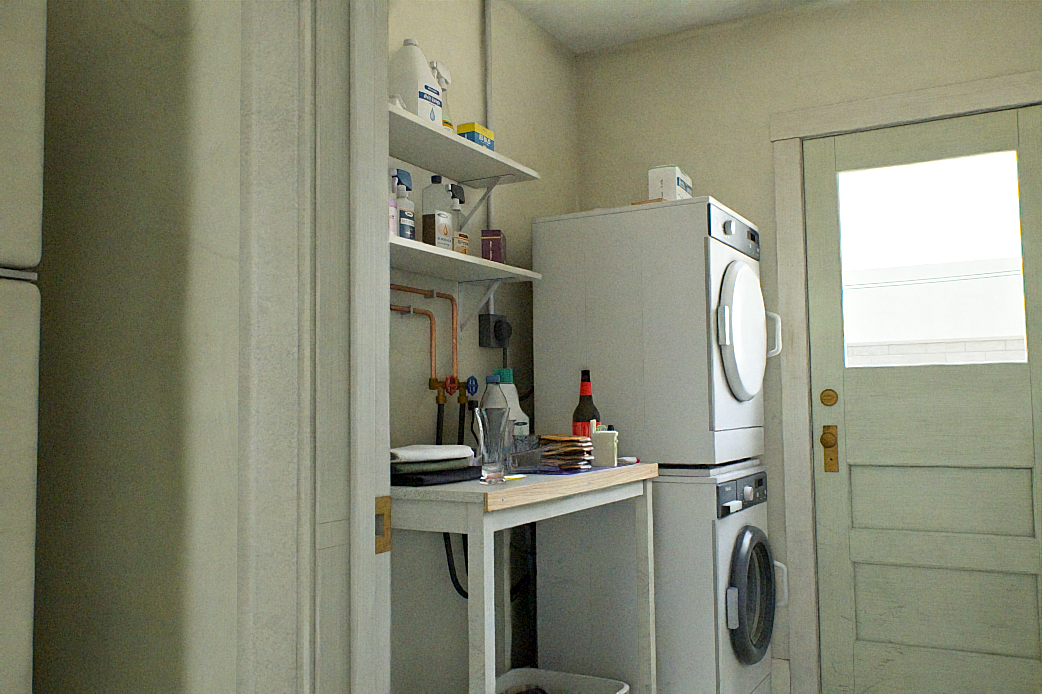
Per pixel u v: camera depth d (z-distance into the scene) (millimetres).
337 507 973
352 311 1002
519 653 3181
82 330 1154
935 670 3018
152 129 1107
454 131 2957
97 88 1164
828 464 3216
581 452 2434
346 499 987
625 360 2914
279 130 985
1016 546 2922
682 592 2782
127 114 1132
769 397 3330
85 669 1118
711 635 2732
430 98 2534
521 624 3202
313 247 965
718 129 3477
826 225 3264
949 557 3015
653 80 3619
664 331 2854
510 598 3022
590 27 3505
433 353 2734
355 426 992
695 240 2819
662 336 2856
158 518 1067
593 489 2281
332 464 969
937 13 3116
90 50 1175
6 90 806
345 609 977
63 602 1145
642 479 2652
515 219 3292
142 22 1127
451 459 2186
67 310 1171
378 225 1057
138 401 1094
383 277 1061
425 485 1978
